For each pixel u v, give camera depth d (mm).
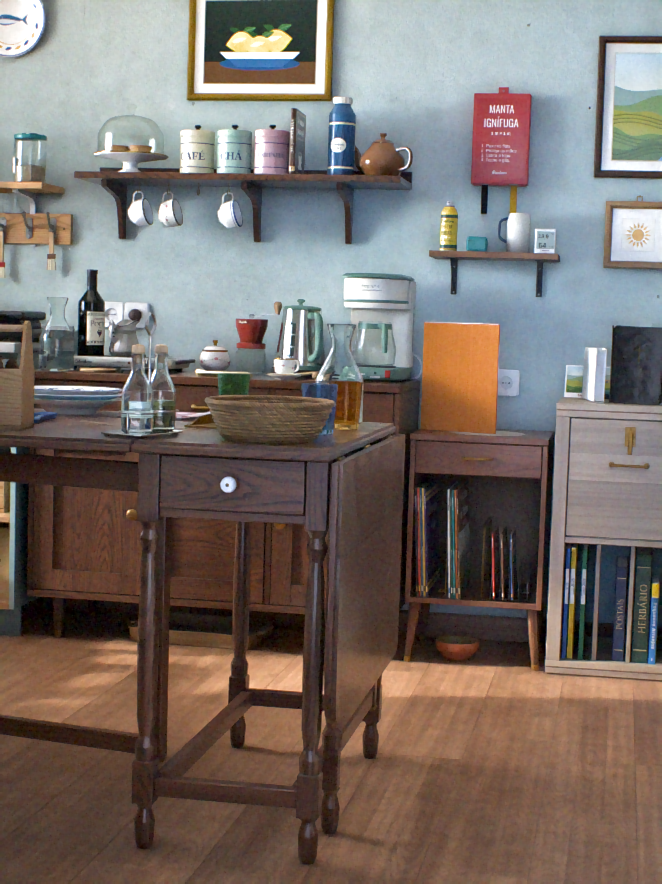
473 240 4638
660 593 4762
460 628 4865
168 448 2761
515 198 4729
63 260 5026
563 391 4771
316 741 2788
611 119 4681
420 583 4516
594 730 3808
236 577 3522
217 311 4947
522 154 4696
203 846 2882
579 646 4438
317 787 2783
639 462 4336
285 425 2775
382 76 4802
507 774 3410
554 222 4740
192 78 4896
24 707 3851
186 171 4758
